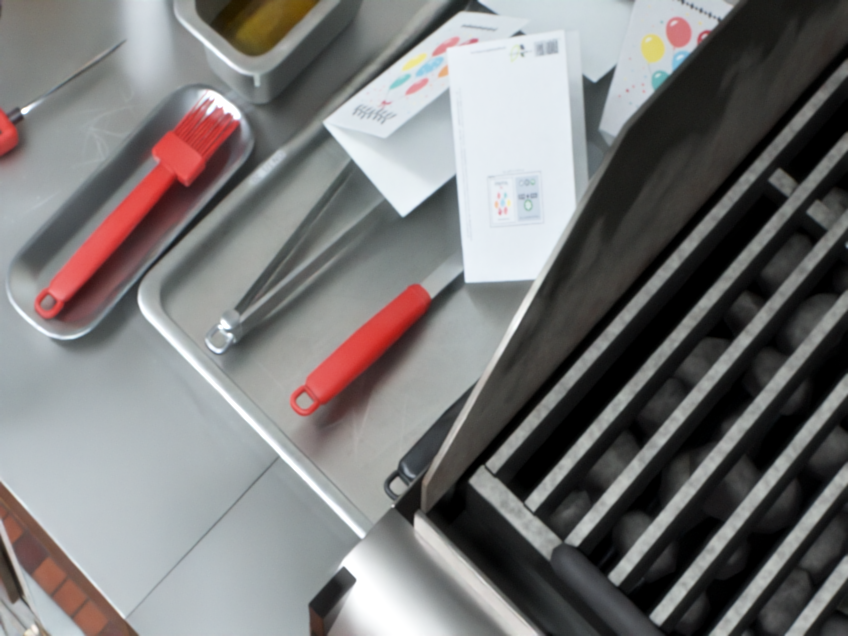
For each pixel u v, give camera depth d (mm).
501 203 1207
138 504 1176
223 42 1256
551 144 1173
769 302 917
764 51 893
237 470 1187
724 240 1052
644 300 917
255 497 1179
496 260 1221
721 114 895
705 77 843
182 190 1282
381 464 1188
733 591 1048
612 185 824
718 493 942
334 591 864
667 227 932
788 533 992
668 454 894
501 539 911
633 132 806
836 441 987
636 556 855
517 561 912
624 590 860
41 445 1195
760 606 859
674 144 863
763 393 894
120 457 1191
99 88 1323
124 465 1189
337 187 1275
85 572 1155
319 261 1238
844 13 968
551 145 1173
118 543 1164
